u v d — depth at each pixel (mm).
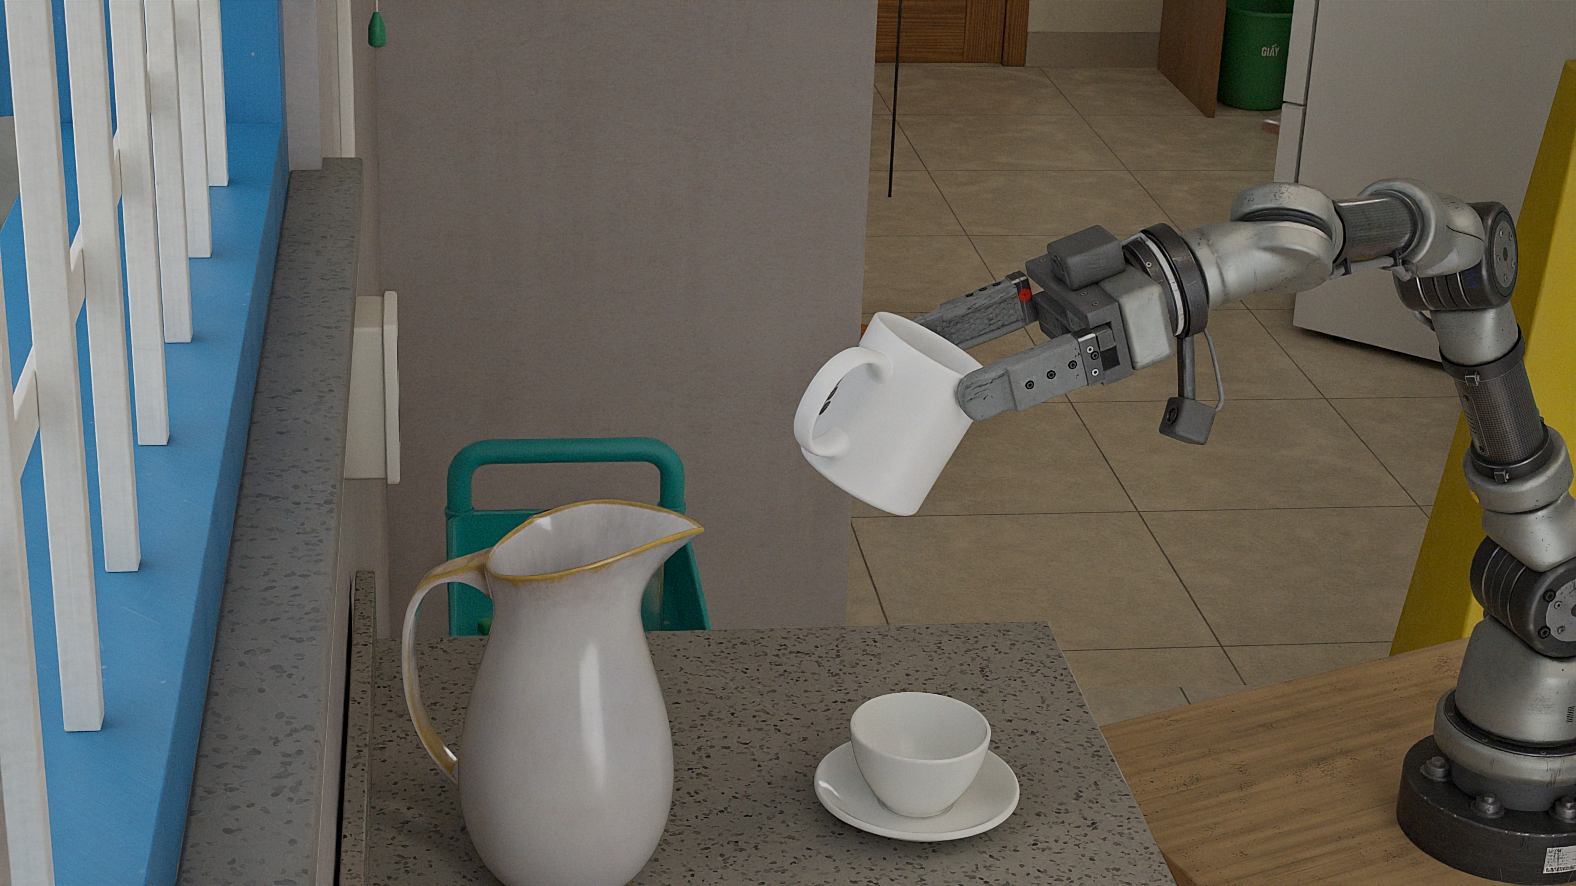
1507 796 1983
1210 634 3957
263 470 1172
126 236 1047
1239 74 6795
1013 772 1820
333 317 1360
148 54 1143
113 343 936
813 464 1491
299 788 914
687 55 3245
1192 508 4398
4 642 709
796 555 3541
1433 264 1728
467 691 1947
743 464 3476
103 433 949
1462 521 3274
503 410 3399
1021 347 5095
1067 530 4294
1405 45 4901
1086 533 4286
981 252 5638
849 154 3325
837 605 3579
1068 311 1498
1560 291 3097
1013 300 1547
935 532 4266
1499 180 4872
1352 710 2220
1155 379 4960
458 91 3224
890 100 6785
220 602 1051
